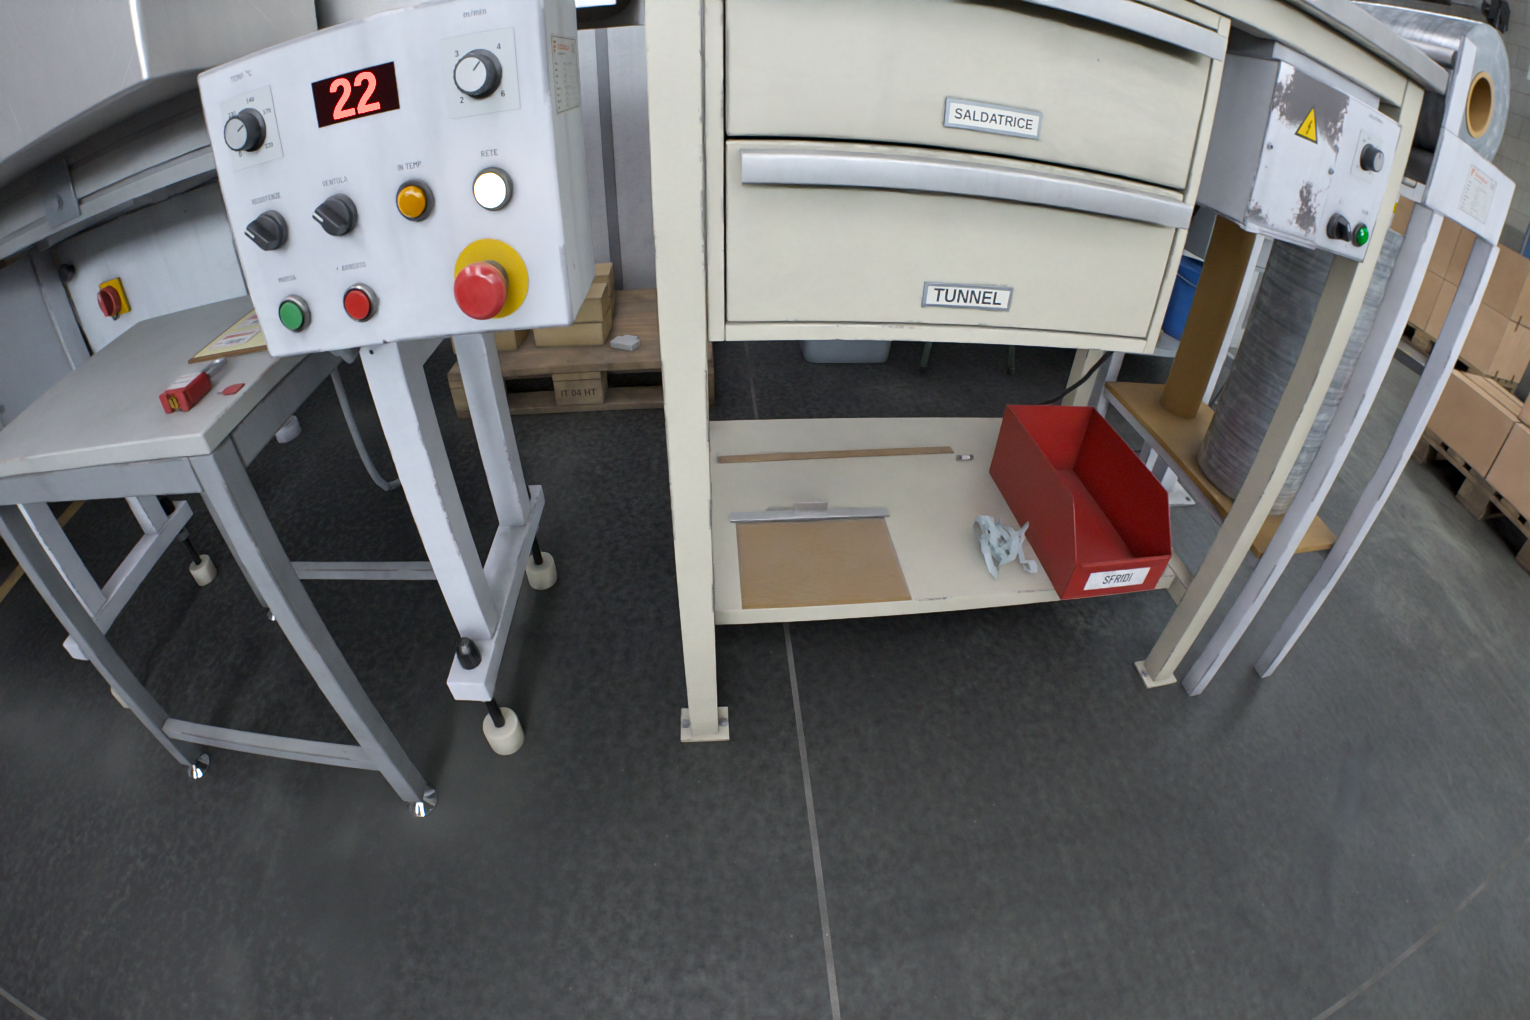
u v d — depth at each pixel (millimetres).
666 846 810
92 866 610
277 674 991
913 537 1025
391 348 574
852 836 821
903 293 554
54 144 297
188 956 562
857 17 409
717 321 562
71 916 532
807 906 742
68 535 1268
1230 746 869
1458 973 424
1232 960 591
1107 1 366
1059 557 909
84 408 482
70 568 745
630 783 887
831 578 951
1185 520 1371
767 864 791
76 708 837
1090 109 447
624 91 1754
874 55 427
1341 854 662
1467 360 2264
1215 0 367
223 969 566
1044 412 1093
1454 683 862
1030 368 2018
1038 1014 597
